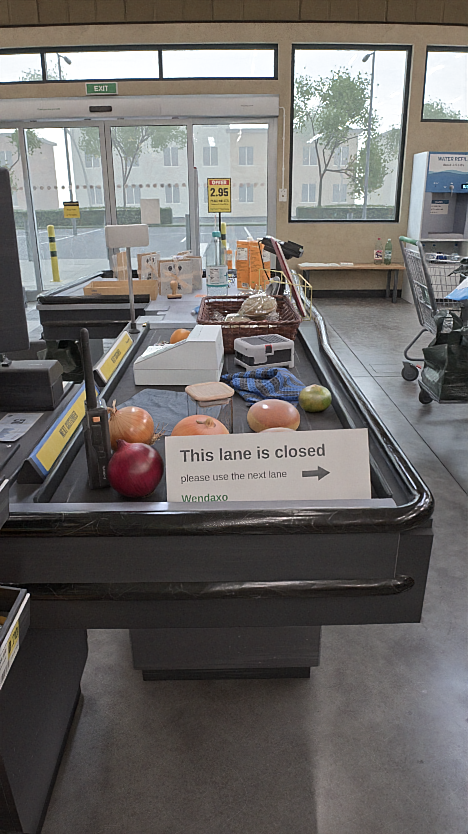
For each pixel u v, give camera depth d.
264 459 0.757
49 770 1.157
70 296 2.277
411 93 6.519
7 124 6.607
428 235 6.656
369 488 0.766
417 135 6.691
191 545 0.706
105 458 0.787
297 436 0.762
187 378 1.233
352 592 0.726
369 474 0.767
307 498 0.758
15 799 0.969
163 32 6.248
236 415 1.072
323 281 7.332
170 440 0.749
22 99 6.366
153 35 6.257
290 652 1.476
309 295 7.395
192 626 0.761
